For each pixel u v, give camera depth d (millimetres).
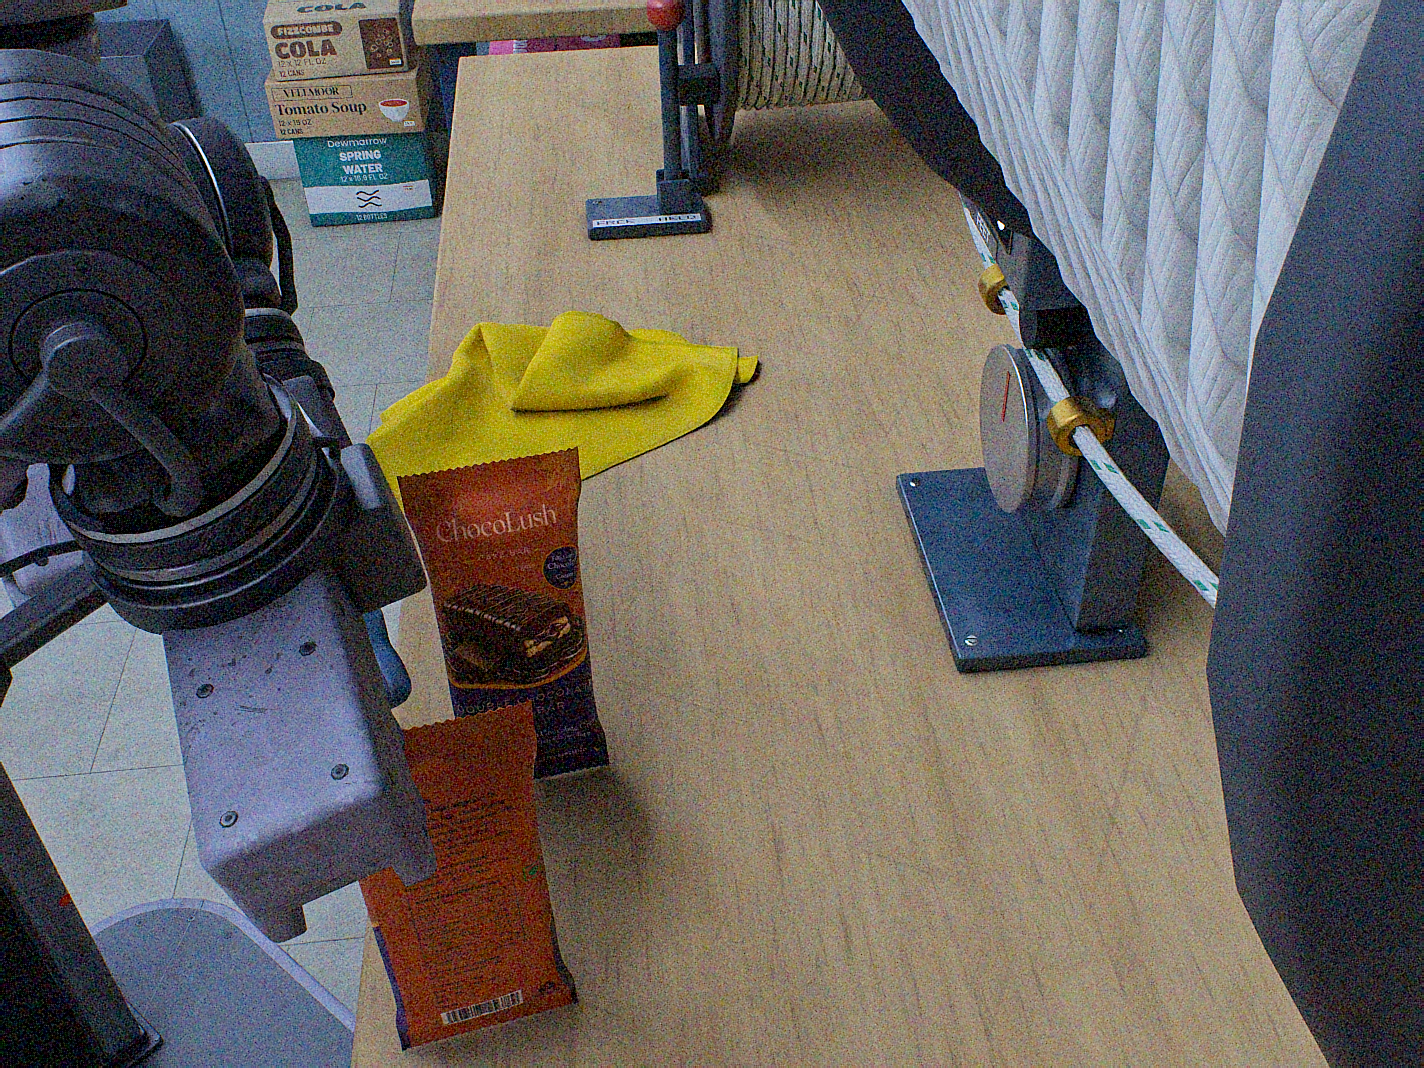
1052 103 184
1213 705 107
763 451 924
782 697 750
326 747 320
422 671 771
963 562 814
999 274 776
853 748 721
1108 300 203
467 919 524
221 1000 1313
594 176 1256
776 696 751
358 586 386
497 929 533
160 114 2922
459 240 1166
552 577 620
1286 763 99
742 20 1073
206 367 302
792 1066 585
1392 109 73
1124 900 645
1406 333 76
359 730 322
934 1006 605
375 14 2833
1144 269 167
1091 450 658
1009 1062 584
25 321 275
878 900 648
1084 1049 588
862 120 1338
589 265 1127
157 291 284
